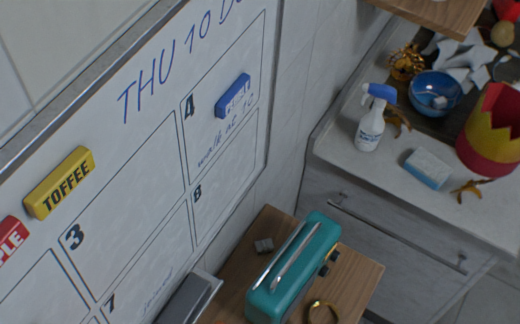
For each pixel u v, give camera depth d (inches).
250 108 35.80
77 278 25.38
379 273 51.94
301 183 68.28
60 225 21.89
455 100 64.13
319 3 40.09
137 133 23.94
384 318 83.64
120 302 31.58
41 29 16.67
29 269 21.40
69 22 17.62
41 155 18.70
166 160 27.96
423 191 58.91
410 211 59.04
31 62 16.96
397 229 63.78
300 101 48.64
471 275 62.84
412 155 59.26
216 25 25.79
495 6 73.50
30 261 21.19
